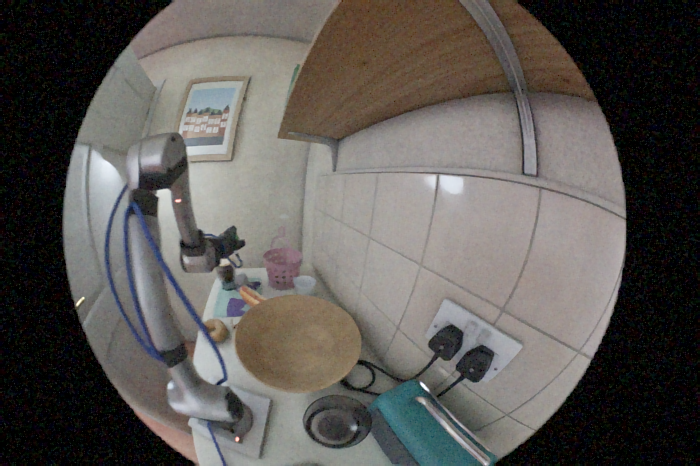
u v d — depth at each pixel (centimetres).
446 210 20.2
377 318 34.0
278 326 37.6
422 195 24.0
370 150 37.2
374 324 34.9
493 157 13.4
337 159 54.3
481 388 9.0
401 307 27.6
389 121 30.3
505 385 5.9
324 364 29.0
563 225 5.4
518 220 10.9
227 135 65.3
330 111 30.1
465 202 17.4
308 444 8.7
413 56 10.4
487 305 13.5
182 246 20.4
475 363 10.2
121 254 23.7
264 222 90.2
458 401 11.0
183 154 11.9
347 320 37.6
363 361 30.9
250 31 38.8
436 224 21.8
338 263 52.7
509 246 11.9
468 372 10.4
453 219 19.2
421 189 24.2
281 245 98.7
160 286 8.6
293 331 38.3
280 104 74.5
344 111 29.6
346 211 47.3
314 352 32.8
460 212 18.2
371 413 12.9
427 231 23.4
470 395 9.8
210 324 29.9
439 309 19.4
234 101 60.0
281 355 29.7
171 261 62.5
